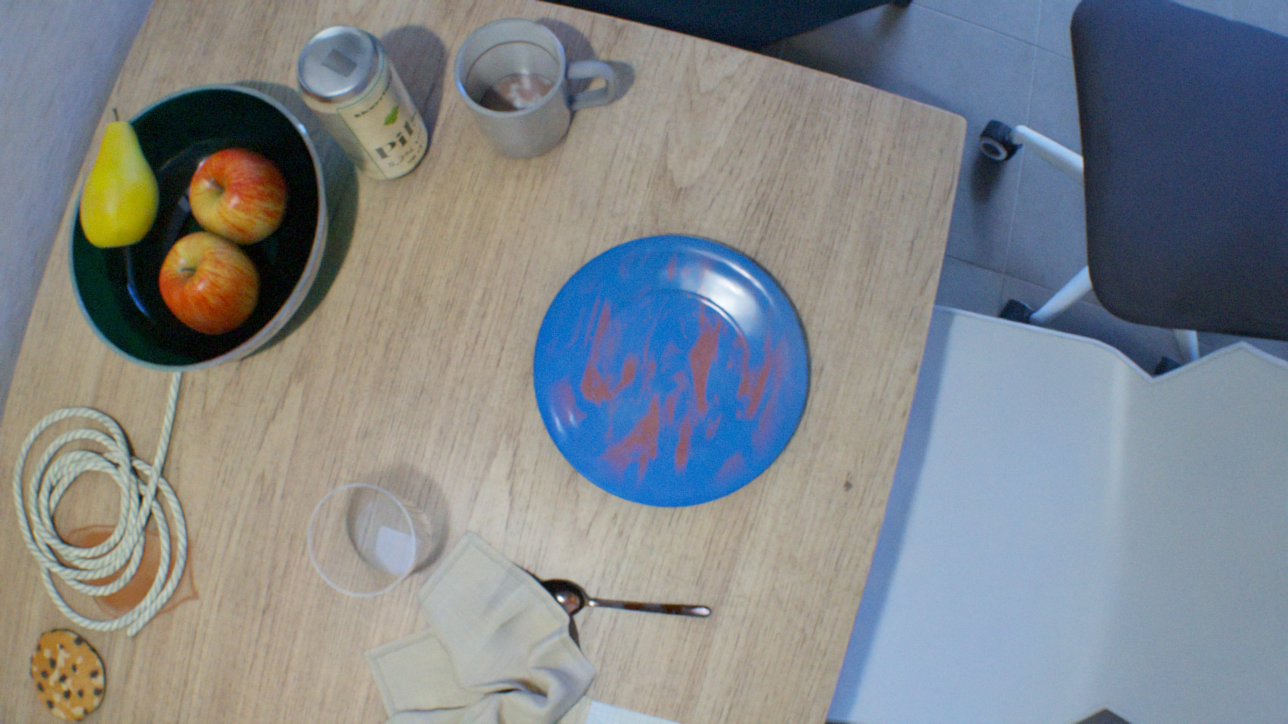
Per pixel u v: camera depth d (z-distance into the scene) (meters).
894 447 0.722
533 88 0.758
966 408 1.020
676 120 0.760
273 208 0.694
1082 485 1.010
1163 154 1.040
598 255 0.723
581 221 0.748
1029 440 1.019
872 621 0.984
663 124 0.760
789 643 0.700
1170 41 1.063
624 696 0.694
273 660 0.697
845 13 1.456
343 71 0.592
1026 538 1.008
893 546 1.003
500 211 0.749
